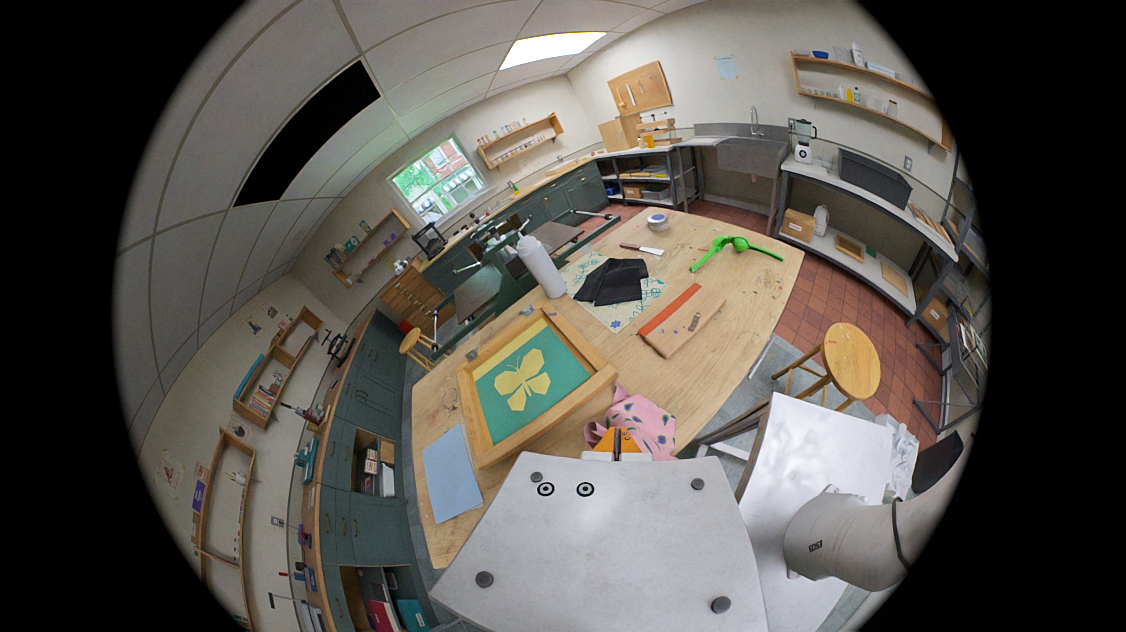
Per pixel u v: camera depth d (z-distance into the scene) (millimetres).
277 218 693
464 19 354
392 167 1842
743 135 1061
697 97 1125
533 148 2590
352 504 700
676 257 598
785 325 853
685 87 1120
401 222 2143
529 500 67
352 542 456
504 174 2645
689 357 393
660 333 445
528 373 561
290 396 1006
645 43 903
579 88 2108
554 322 608
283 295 1362
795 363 556
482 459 408
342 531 463
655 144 1690
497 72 1260
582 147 2879
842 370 242
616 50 1186
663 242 673
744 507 159
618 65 1382
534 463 89
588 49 1246
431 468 465
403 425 1837
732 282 442
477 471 421
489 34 592
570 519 56
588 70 1706
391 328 2771
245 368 568
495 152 2400
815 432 149
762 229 1371
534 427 418
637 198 2504
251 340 729
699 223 652
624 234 815
